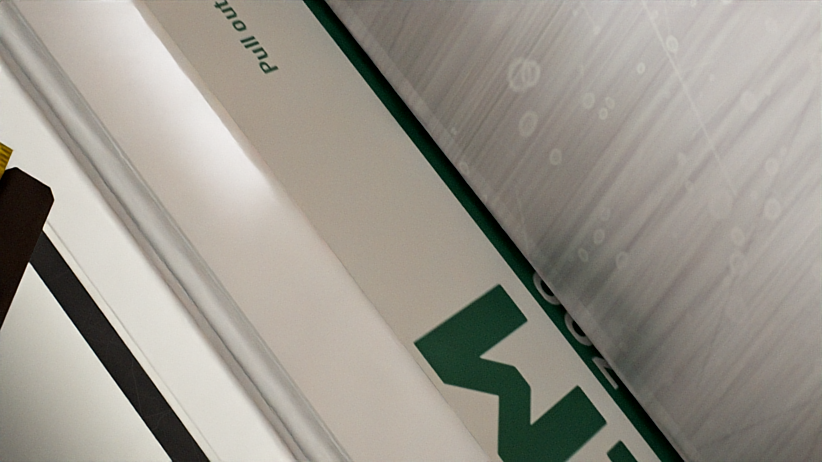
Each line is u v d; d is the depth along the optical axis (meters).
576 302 0.486
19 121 0.426
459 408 0.445
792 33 0.447
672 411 0.478
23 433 0.450
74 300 0.435
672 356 0.475
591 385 0.487
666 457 0.488
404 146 0.501
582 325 0.487
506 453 0.446
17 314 0.445
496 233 0.503
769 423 0.466
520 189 0.488
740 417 0.469
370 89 0.508
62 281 0.436
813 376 0.458
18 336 0.446
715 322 0.468
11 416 0.451
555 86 0.478
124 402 0.433
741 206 0.460
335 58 0.506
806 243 0.454
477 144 0.492
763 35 0.450
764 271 0.460
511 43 0.482
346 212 0.465
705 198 0.464
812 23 0.444
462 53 0.490
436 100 0.496
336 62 0.505
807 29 0.445
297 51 0.497
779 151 0.453
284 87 0.482
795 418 0.463
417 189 0.492
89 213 0.421
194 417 0.417
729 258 0.464
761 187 0.457
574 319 0.488
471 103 0.491
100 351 0.434
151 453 0.432
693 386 0.474
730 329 0.467
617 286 0.480
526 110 0.483
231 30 0.483
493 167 0.491
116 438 0.436
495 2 0.483
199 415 0.416
